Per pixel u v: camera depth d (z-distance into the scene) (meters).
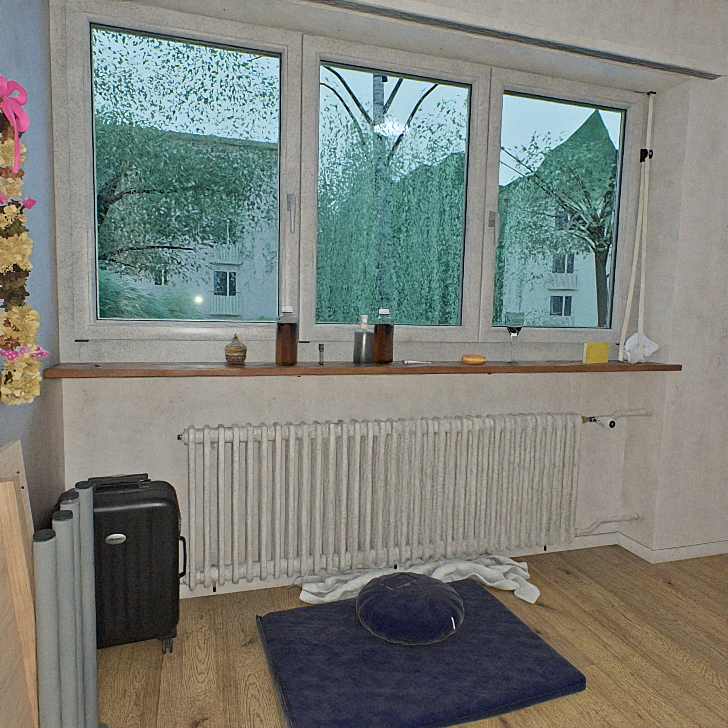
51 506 1.844
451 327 2.385
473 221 2.356
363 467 2.224
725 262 2.576
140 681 1.718
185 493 2.174
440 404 2.466
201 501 2.196
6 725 1.169
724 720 1.617
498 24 2.021
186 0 1.887
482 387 2.520
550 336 2.530
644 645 1.973
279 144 2.114
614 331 2.638
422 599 1.917
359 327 2.257
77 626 1.334
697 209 2.495
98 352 1.993
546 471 2.430
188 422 2.149
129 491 1.833
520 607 2.206
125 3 1.885
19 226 1.332
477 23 1.996
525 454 2.396
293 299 2.161
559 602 2.251
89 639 1.445
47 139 1.818
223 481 2.011
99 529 1.721
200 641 1.929
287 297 2.153
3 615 1.215
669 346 2.532
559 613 2.169
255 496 2.259
